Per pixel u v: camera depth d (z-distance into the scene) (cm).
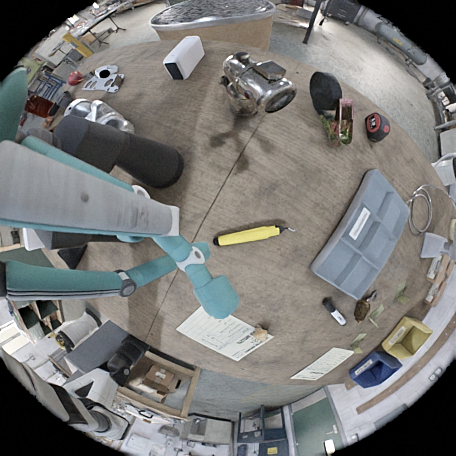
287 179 30.0
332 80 17.7
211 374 138.8
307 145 28.8
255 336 31.0
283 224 30.9
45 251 39.6
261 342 33.9
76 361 56.1
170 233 6.9
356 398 64.5
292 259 31.3
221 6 18.9
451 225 22.8
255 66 12.9
